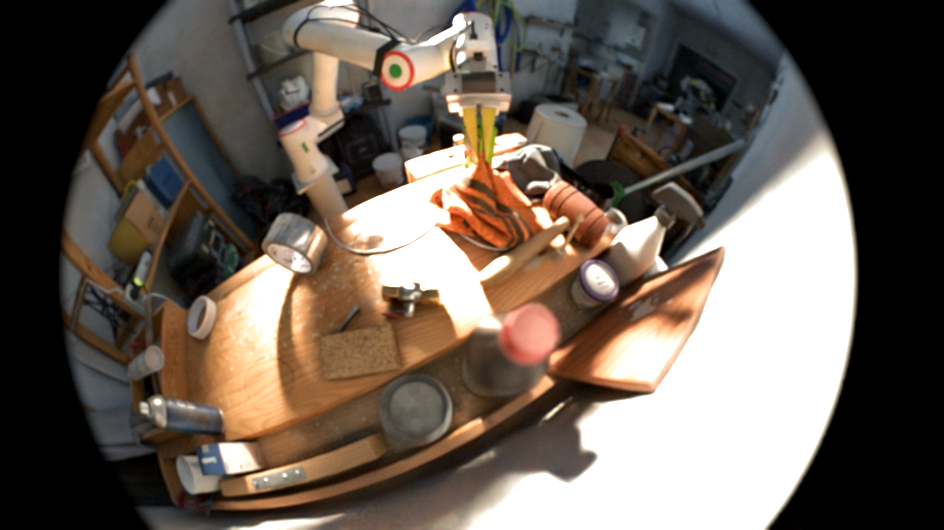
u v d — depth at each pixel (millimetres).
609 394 197
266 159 1467
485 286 348
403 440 271
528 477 138
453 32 293
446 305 347
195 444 181
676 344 140
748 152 524
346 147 1546
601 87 3162
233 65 691
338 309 342
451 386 330
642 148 876
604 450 111
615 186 762
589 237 358
